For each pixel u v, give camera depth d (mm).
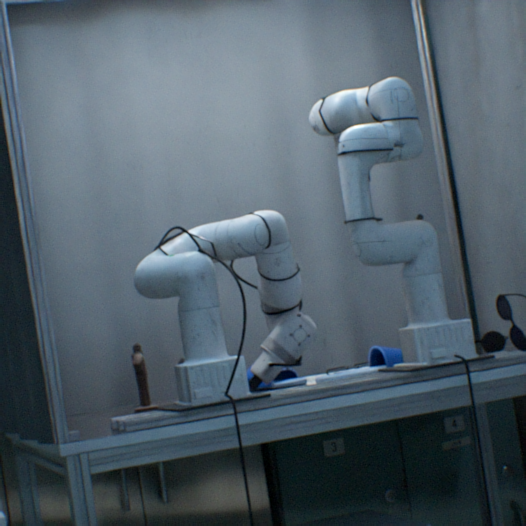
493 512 3747
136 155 3596
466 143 3704
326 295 3714
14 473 3539
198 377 2773
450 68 3729
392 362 3306
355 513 3497
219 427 2767
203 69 3673
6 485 3531
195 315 2820
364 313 3744
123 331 3571
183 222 3626
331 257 3717
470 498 3959
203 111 3667
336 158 3746
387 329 3757
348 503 3844
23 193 2693
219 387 2782
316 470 3822
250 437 2793
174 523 3659
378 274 3760
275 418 2799
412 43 3835
